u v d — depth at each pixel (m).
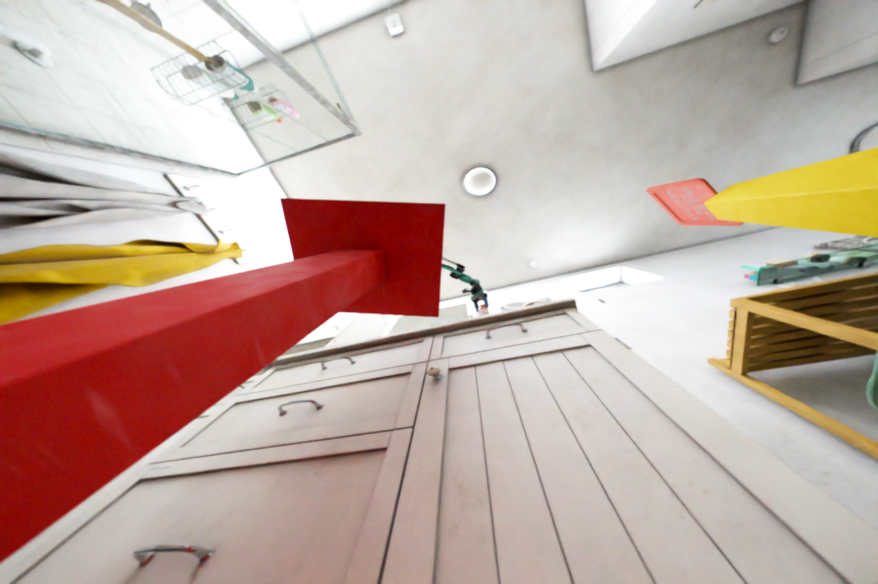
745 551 0.212
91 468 0.141
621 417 0.361
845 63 1.454
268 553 0.307
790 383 0.740
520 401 0.441
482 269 2.352
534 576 0.230
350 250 0.638
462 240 2.237
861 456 0.540
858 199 0.463
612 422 0.357
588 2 1.509
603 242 2.189
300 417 0.564
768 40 1.579
